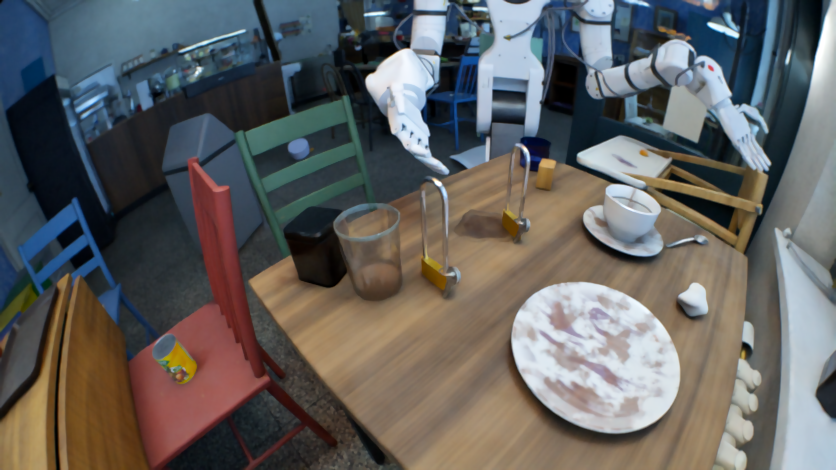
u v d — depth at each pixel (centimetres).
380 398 31.0
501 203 55.9
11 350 32.0
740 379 38.8
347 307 39.3
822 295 36.1
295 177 85.7
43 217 132.4
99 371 47.9
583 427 26.6
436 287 41.3
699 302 35.1
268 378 66.6
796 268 41.5
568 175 65.7
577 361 32.4
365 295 40.6
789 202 55.0
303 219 38.6
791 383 25.4
